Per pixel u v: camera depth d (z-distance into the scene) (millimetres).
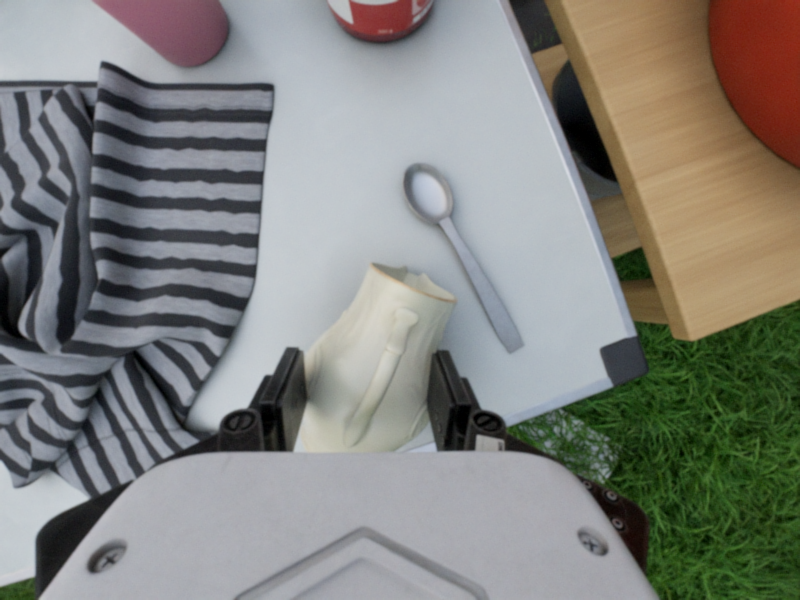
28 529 222
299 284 213
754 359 752
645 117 224
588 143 616
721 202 224
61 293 184
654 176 225
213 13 191
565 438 757
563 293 208
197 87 211
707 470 753
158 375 215
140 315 197
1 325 185
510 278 209
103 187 196
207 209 212
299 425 133
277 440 107
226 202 212
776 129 203
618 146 229
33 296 183
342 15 190
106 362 199
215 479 62
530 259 209
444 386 119
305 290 213
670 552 725
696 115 223
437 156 209
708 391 755
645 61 224
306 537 53
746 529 716
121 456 217
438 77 209
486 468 69
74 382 190
